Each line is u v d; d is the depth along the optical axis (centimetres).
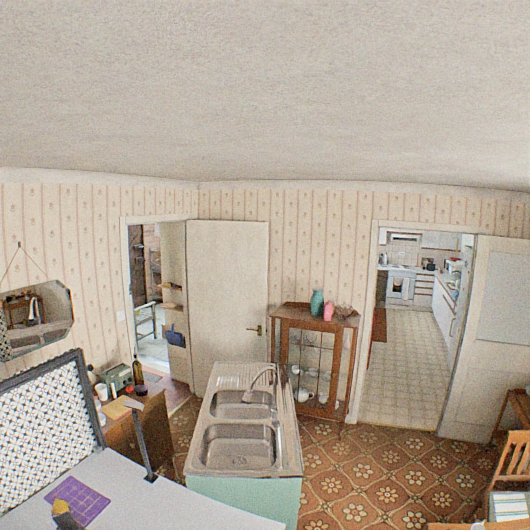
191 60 42.9
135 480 118.9
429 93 51.3
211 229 286.2
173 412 292.6
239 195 291.4
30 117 58.4
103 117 69.1
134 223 228.7
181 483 200.5
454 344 355.9
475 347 227.0
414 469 213.1
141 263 594.8
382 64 42.2
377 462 227.2
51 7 21.8
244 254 279.1
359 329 269.4
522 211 205.3
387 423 280.3
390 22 30.0
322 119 77.5
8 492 76.8
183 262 306.3
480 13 23.4
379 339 490.7
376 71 45.2
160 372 371.1
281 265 286.8
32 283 148.4
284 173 218.5
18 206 136.0
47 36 27.6
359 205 254.1
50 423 109.6
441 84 46.1
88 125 74.6
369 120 75.0
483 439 226.4
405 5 25.9
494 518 110.0
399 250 679.5
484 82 41.1
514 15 21.2
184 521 100.0
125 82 48.9
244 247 278.1
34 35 26.2
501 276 212.8
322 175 222.9
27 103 49.2
